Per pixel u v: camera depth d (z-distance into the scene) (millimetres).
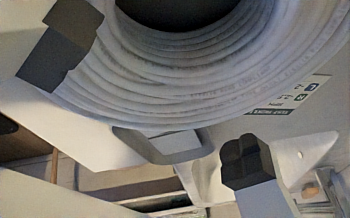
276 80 139
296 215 86
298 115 311
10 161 2280
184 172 516
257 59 126
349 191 704
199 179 805
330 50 122
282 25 109
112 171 2113
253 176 89
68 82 116
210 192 882
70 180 2123
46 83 56
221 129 316
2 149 2073
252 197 94
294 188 826
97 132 280
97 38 105
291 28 107
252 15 124
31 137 1966
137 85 129
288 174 795
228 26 140
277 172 93
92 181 2093
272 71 132
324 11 104
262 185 92
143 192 1990
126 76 127
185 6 156
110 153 335
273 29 112
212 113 162
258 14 120
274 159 97
